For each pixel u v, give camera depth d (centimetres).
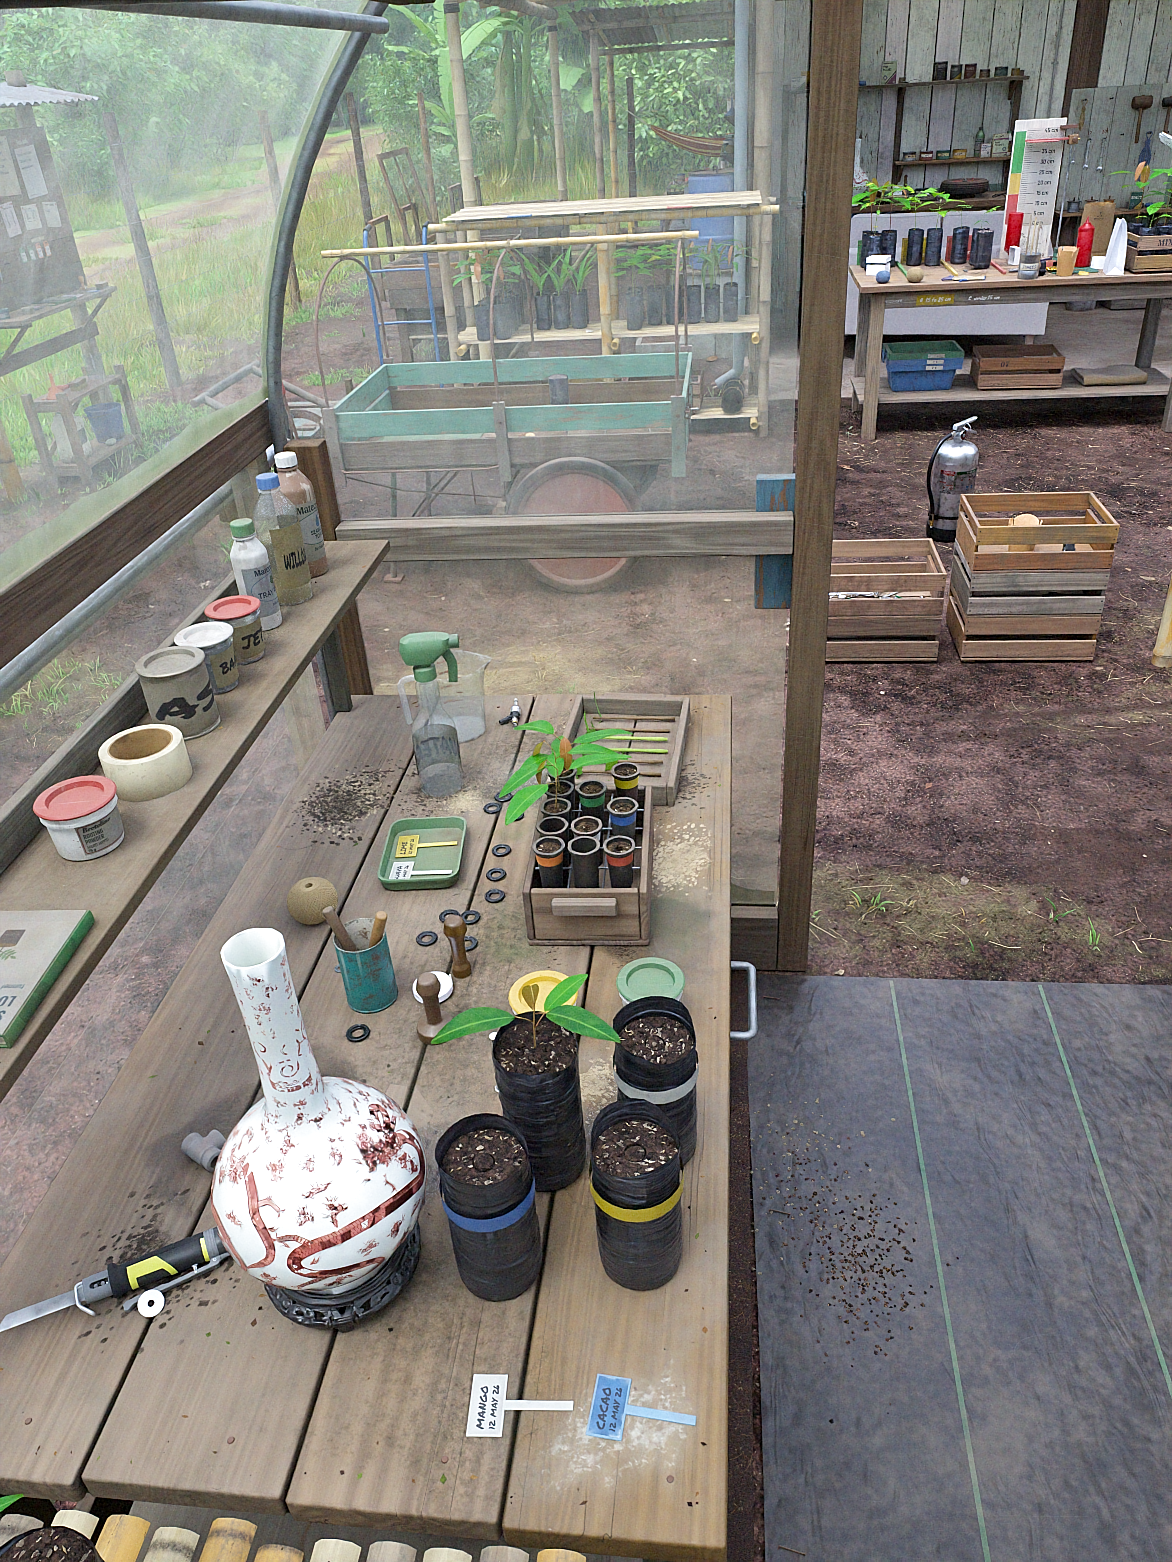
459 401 515.4
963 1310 188.6
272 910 163.8
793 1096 230.1
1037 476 548.8
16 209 605.6
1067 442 592.1
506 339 629.3
